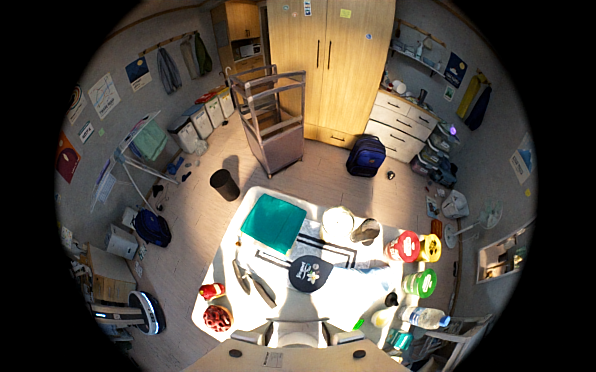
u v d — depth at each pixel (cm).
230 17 88.5
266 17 134.1
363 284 33.0
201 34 92.3
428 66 61.0
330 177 142.7
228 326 23.7
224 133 188.7
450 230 96.0
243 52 187.2
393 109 106.5
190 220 117.2
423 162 125.4
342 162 153.5
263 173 146.4
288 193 133.6
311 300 32.6
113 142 57.0
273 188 136.6
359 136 137.4
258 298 32.8
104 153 46.8
